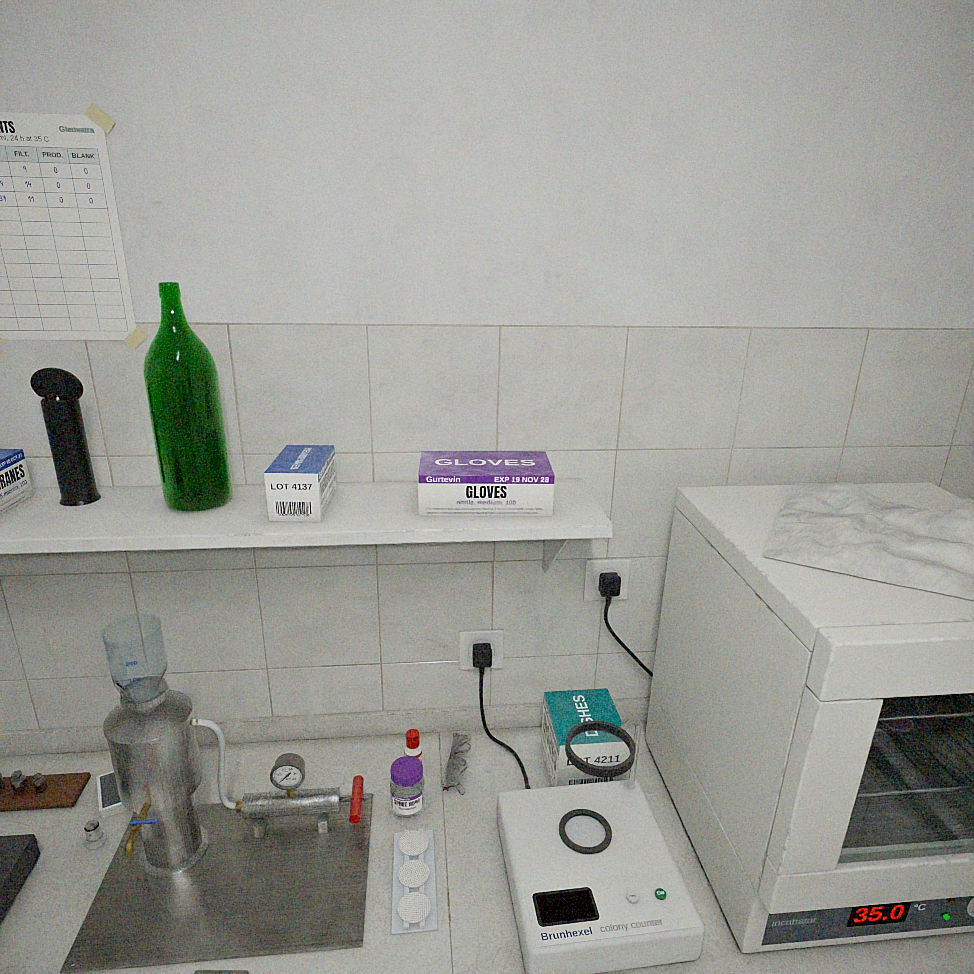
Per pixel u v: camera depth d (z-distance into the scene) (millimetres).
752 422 1186
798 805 790
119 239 977
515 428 1144
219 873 1035
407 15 919
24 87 903
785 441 1206
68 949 929
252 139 952
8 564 1136
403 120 963
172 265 999
